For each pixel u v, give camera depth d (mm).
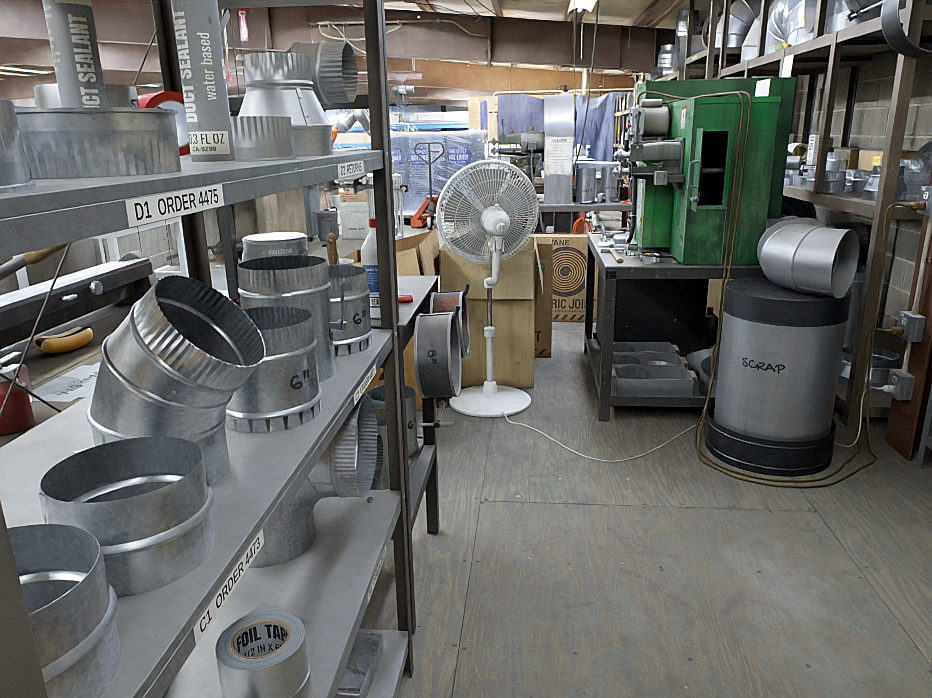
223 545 742
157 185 571
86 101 812
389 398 1611
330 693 1084
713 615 2015
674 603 2069
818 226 2847
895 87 2849
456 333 1957
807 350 2673
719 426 2932
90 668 531
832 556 2280
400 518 1703
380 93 1414
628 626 1977
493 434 3251
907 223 4263
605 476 2836
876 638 1912
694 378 3669
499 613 2040
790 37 4378
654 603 2071
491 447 3117
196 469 696
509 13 9899
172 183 594
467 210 3309
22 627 419
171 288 866
